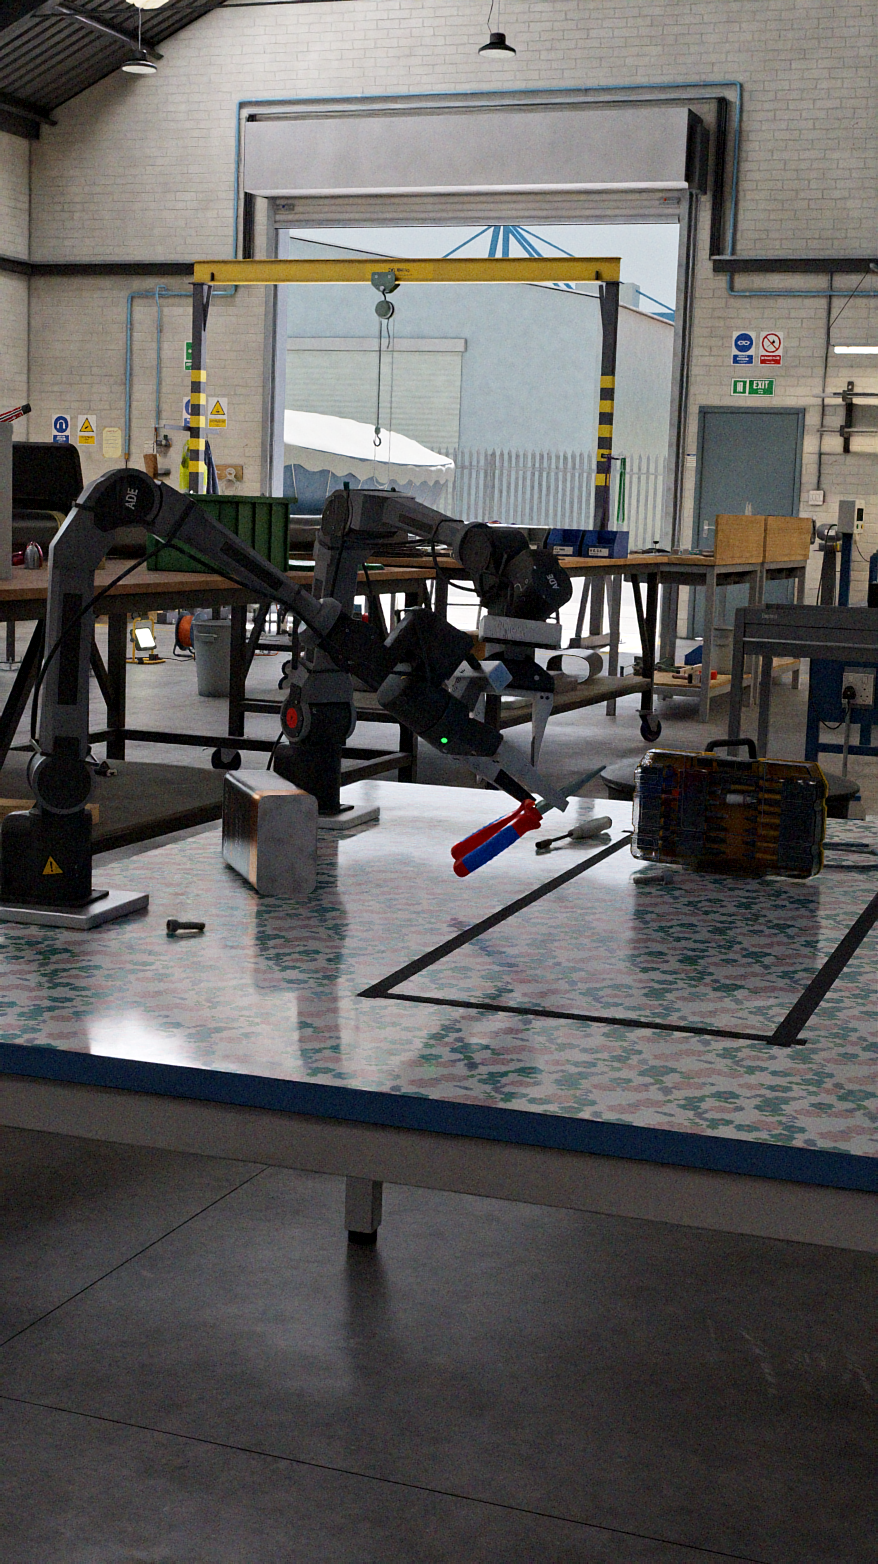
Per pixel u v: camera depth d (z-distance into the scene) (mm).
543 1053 1583
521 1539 2258
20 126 20124
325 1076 1497
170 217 20044
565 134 18022
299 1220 3230
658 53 18166
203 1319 2828
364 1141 1483
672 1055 1591
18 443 6197
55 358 20679
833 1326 2886
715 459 18406
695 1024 1691
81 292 20487
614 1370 2711
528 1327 2842
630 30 18231
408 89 19028
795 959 1954
